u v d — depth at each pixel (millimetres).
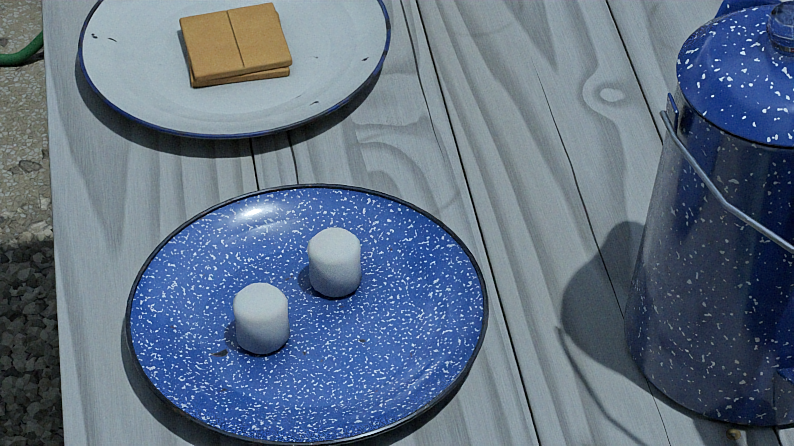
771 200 957
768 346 1013
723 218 975
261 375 1084
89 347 1108
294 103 1244
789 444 1045
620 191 1190
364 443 1053
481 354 1097
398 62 1283
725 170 959
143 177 1209
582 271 1142
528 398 1074
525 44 1294
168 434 1060
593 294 1128
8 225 2497
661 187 1013
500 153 1217
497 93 1259
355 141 1228
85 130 1242
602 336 1105
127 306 1103
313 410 1063
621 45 1291
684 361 1041
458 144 1225
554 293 1130
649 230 1039
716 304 1007
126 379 1090
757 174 950
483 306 1098
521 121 1238
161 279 1125
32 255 2461
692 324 1024
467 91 1261
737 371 1027
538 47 1291
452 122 1240
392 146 1224
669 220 1009
